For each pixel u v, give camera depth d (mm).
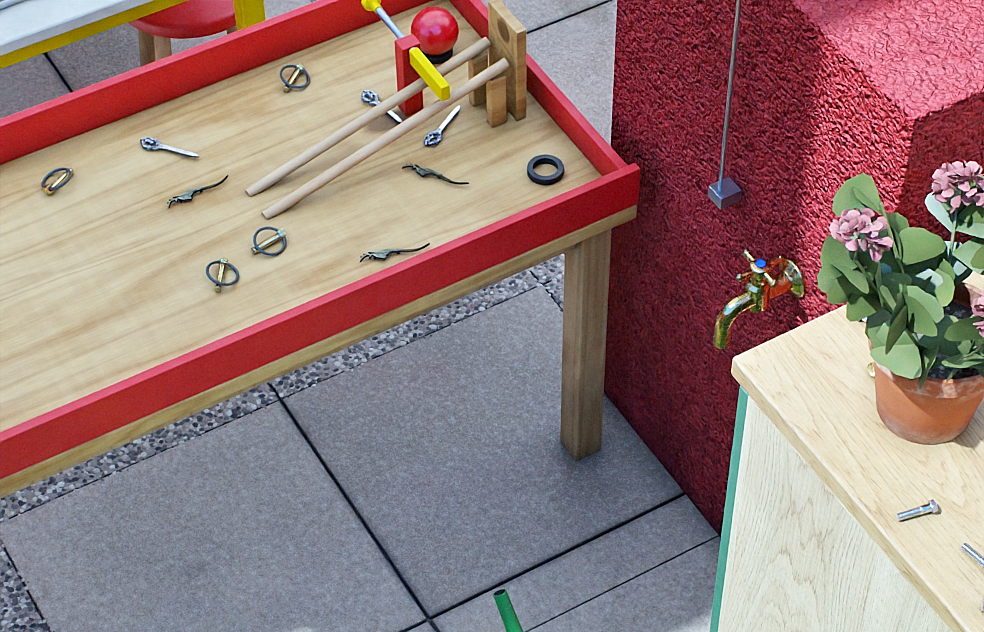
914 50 2468
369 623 3263
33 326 2872
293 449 3475
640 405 3436
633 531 3377
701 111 2836
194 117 3133
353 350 3612
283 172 3035
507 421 3516
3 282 2922
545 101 3133
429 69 3016
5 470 2701
